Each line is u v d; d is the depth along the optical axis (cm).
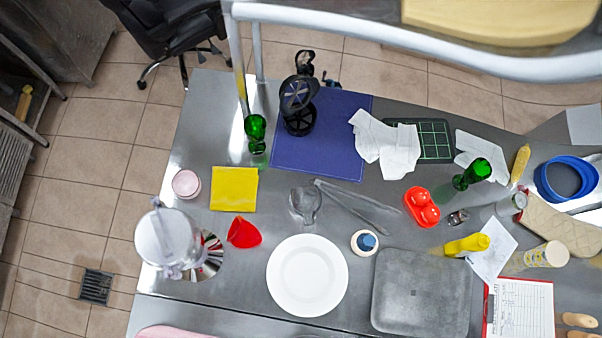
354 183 113.8
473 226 111.0
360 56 222.5
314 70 214.0
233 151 116.0
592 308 105.7
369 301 106.8
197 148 116.2
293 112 112.2
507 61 59.0
